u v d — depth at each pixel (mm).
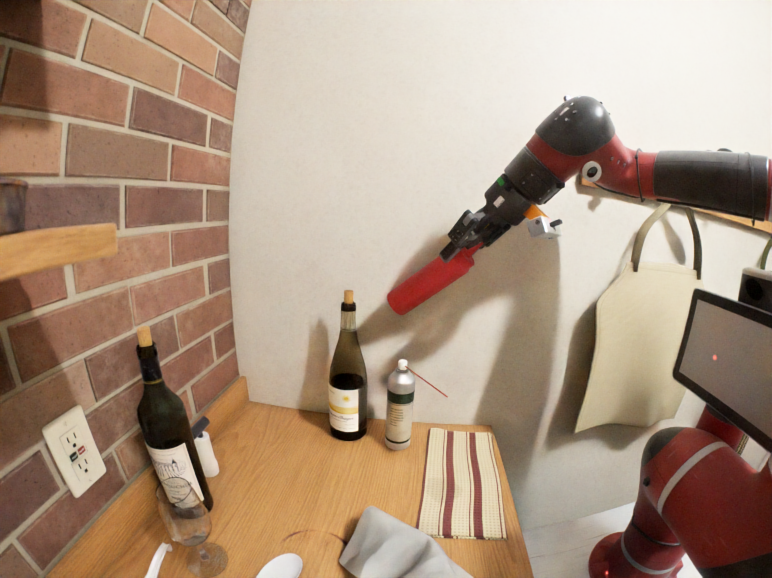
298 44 574
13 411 187
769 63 430
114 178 338
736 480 208
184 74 422
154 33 321
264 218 667
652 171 391
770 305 252
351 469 576
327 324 710
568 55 537
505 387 715
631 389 630
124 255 377
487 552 393
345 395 628
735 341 308
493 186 481
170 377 492
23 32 126
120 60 282
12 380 191
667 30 480
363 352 718
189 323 551
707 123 527
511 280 660
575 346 681
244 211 666
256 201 659
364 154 624
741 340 297
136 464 381
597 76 542
